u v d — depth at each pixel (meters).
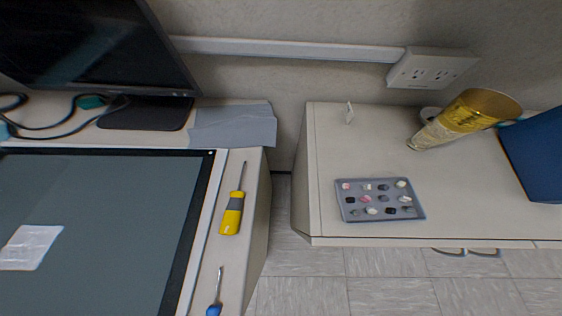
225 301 0.231
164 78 0.282
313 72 0.355
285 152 0.771
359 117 0.419
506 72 0.347
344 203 0.306
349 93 0.411
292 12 0.254
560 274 0.897
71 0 0.183
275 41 0.292
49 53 0.243
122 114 0.377
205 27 0.276
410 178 0.339
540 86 0.381
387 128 0.405
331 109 0.429
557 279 0.885
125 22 0.203
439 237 0.285
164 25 0.274
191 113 0.401
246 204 0.299
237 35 0.287
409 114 0.432
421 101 0.434
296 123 0.541
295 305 0.786
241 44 0.289
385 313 0.785
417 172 0.347
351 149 0.369
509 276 0.883
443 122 0.285
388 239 0.283
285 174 1.122
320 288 0.822
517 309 0.814
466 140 0.397
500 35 0.280
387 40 0.290
